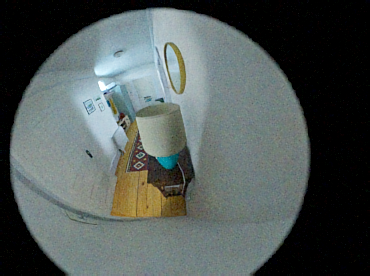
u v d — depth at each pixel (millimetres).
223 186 186
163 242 110
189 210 856
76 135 676
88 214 171
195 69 132
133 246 76
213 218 212
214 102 155
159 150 365
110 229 145
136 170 1696
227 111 118
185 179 542
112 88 1939
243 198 84
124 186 1504
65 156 485
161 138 321
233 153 137
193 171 609
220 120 162
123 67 1304
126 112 2966
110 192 1319
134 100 3174
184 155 653
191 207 730
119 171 1776
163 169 613
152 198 1267
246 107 54
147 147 386
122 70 1568
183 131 353
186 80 258
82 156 816
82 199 633
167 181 553
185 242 94
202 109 250
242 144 99
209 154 289
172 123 289
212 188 270
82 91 574
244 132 85
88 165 927
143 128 312
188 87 282
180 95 483
